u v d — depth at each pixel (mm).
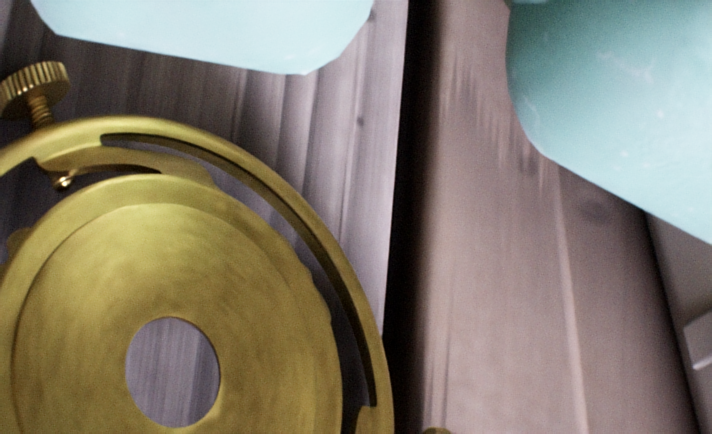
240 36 60
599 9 61
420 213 205
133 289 164
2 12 189
